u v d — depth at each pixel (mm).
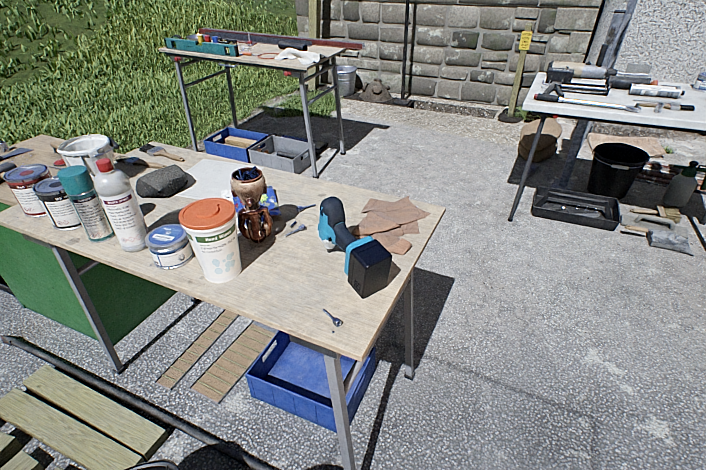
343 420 1071
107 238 1157
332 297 963
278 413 1601
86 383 1732
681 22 3113
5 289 2141
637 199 2761
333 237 1004
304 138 3680
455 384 1685
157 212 1269
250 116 4132
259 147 3322
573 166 2853
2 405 1614
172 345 1874
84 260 1652
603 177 2701
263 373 1690
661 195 2794
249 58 2736
